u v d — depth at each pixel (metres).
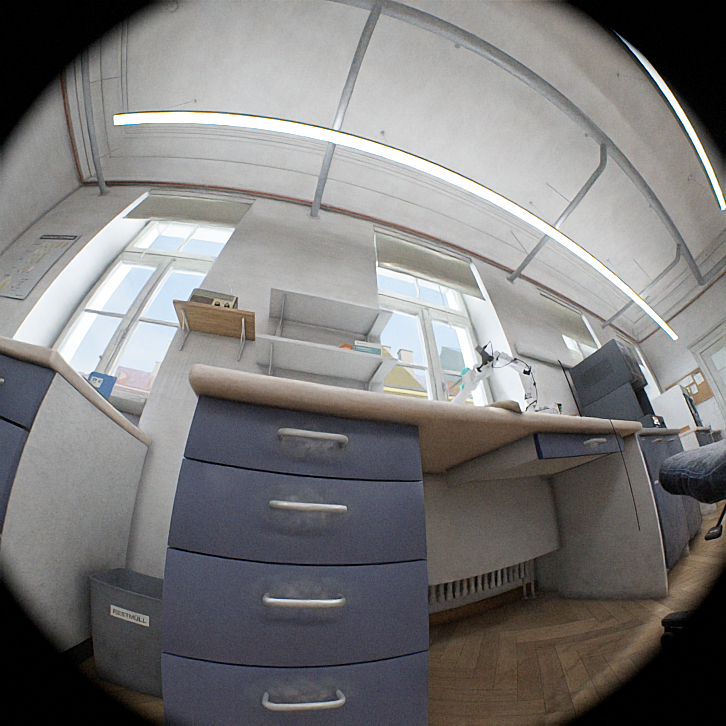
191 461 0.378
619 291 3.159
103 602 0.330
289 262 1.687
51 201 1.272
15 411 0.274
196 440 0.399
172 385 1.036
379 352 1.299
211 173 2.057
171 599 0.251
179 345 1.145
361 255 1.968
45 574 0.239
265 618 0.281
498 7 0.796
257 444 0.432
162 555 0.678
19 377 0.304
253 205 1.980
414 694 0.244
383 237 2.304
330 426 0.491
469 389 1.005
